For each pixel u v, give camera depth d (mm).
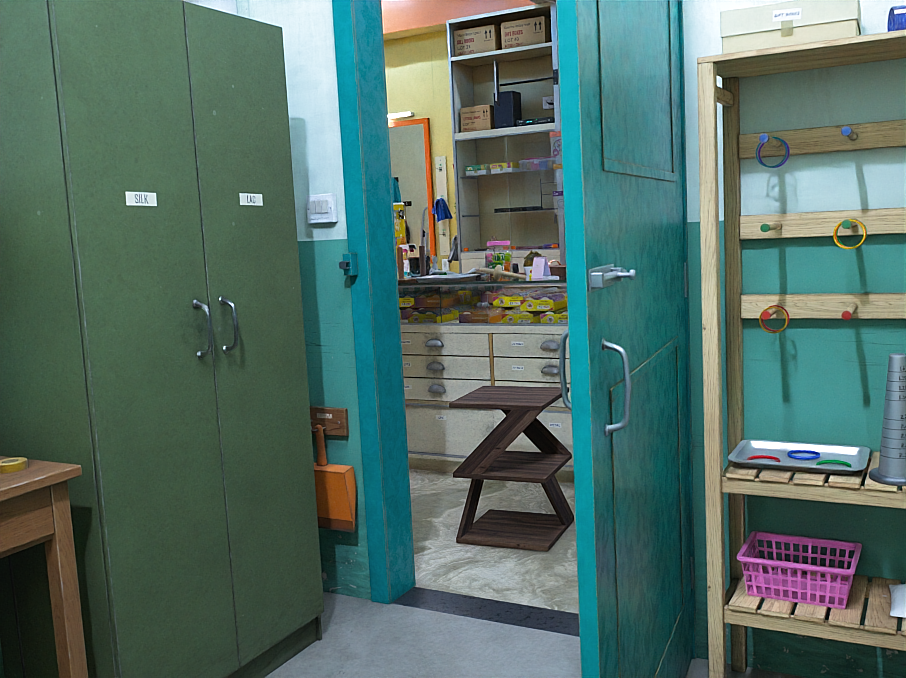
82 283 1929
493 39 6285
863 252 2166
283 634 2540
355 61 2752
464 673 2475
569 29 1404
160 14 2115
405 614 2876
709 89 1994
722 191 2301
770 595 2147
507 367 4231
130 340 2046
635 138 1792
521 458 3625
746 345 2323
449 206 6967
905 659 2240
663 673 2071
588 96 1456
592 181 1479
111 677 2044
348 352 2916
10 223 2006
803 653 2356
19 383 2063
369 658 2591
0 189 2007
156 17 2104
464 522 3527
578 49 1403
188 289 2203
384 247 2908
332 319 2929
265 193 2452
